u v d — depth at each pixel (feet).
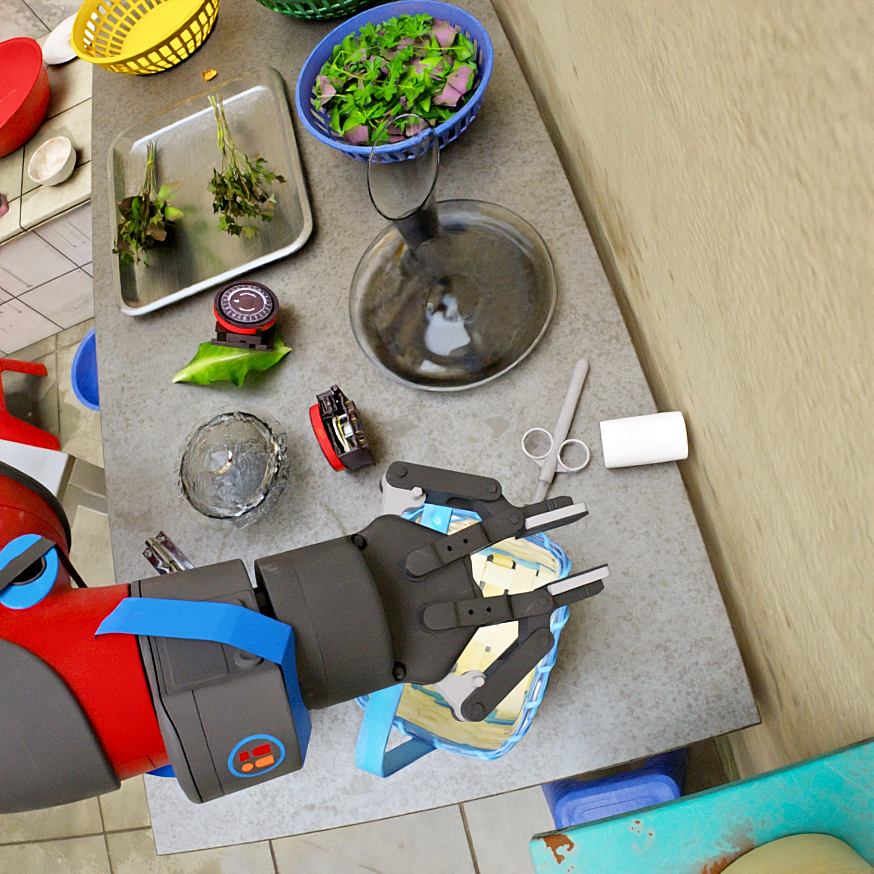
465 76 2.635
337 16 3.199
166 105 3.318
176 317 2.917
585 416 2.413
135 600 1.004
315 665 1.036
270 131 3.094
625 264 2.505
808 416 1.185
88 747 0.902
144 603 0.999
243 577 1.061
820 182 0.860
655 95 1.439
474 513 1.987
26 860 4.976
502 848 4.321
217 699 0.906
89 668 0.927
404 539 1.206
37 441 5.764
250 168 2.898
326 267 2.814
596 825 1.244
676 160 1.466
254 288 2.676
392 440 2.545
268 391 2.715
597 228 2.859
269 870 4.586
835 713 1.475
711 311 1.600
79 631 0.952
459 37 2.690
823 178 0.848
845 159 0.774
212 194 3.064
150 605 0.996
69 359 6.200
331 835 4.571
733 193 1.198
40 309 5.945
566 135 2.812
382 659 1.076
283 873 4.560
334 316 2.741
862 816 1.136
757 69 0.915
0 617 0.950
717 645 2.117
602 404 2.411
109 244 3.132
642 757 2.076
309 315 2.768
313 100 3.094
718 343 1.628
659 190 1.694
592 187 2.640
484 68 2.709
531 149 2.760
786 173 0.954
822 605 1.392
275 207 2.959
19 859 4.991
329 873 4.498
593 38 1.776
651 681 2.132
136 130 3.243
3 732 0.859
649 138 1.613
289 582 1.067
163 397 2.820
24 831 5.047
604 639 2.199
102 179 3.272
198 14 3.149
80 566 5.578
